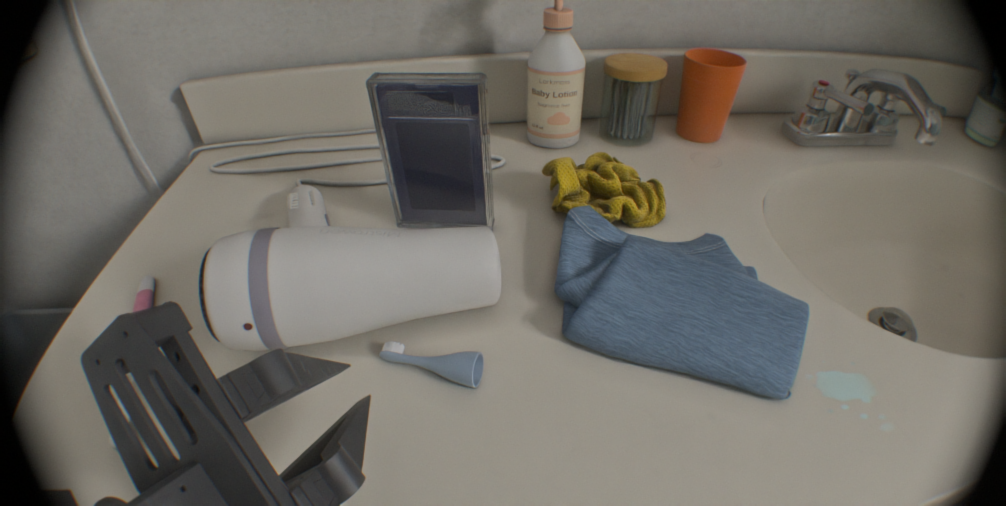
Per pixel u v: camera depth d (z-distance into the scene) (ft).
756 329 1.012
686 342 0.987
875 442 0.855
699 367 0.970
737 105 2.039
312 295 0.934
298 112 1.911
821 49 1.948
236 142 1.938
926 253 1.896
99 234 2.299
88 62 1.713
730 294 1.091
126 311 1.191
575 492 0.824
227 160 1.819
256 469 0.547
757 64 1.914
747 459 0.854
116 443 0.536
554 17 1.538
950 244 1.833
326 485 0.621
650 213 1.421
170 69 1.793
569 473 0.852
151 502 0.429
